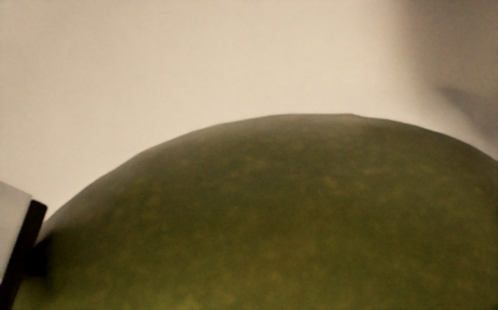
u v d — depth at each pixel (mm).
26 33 246
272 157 105
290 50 205
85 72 241
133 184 108
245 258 97
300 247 97
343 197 100
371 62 195
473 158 112
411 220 100
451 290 97
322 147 106
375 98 198
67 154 257
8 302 96
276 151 106
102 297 100
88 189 114
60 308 102
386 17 189
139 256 100
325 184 101
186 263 98
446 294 97
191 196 103
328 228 98
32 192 272
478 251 100
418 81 191
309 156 105
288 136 109
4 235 101
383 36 191
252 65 212
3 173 275
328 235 98
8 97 261
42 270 106
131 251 101
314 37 200
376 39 192
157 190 105
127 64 232
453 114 190
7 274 99
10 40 251
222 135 111
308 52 202
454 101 189
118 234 103
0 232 101
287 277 96
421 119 194
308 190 101
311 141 107
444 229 100
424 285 97
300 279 96
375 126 112
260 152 106
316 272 96
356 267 96
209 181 104
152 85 230
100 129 246
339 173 103
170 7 217
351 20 194
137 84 233
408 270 97
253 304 95
